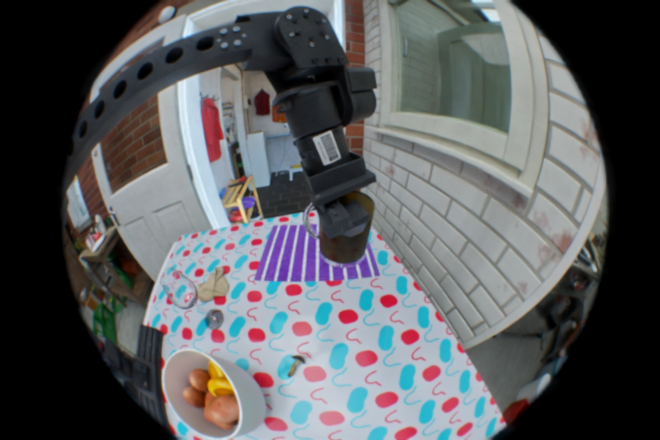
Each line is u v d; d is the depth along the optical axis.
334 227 0.146
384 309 0.391
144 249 0.577
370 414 0.143
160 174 0.512
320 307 0.404
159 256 0.674
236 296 0.406
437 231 0.477
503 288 0.219
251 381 0.164
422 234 0.556
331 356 0.284
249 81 2.244
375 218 0.933
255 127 2.910
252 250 0.582
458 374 0.173
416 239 0.594
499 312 0.212
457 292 0.384
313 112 0.130
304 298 0.427
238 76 1.566
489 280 0.269
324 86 0.124
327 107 0.133
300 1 0.339
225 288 0.418
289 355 0.279
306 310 0.394
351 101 0.145
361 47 0.562
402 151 0.592
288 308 0.396
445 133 0.364
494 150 0.228
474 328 0.286
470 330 0.299
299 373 0.241
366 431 0.100
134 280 0.574
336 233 0.150
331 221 0.150
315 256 0.564
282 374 0.233
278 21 0.057
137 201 0.456
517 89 0.100
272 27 0.065
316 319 0.372
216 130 1.034
